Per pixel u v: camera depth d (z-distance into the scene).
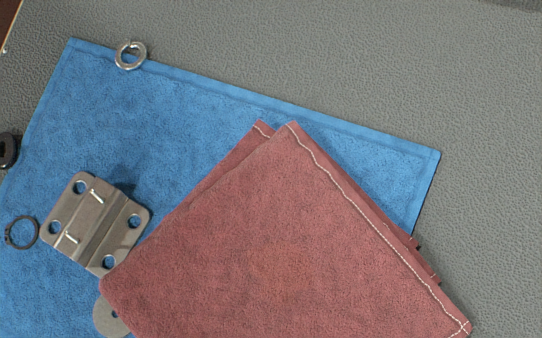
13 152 0.776
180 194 0.774
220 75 0.799
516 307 0.757
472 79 0.796
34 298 0.758
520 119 0.788
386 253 0.747
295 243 0.750
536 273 0.762
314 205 0.755
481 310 0.757
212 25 0.809
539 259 0.765
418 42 0.803
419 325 0.746
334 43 0.804
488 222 0.771
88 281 0.760
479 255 0.766
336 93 0.794
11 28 0.814
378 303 0.741
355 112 0.791
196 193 0.763
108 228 0.764
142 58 0.795
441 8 0.809
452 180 0.778
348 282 0.743
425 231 0.770
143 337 0.736
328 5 0.811
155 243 0.750
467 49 0.801
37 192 0.776
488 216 0.772
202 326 0.737
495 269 0.763
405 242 0.755
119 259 0.760
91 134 0.786
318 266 0.746
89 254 0.756
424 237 0.769
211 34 0.807
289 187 0.759
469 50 0.801
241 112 0.788
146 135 0.785
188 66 0.801
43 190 0.777
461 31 0.805
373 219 0.753
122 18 0.812
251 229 0.752
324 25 0.807
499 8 0.809
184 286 0.743
